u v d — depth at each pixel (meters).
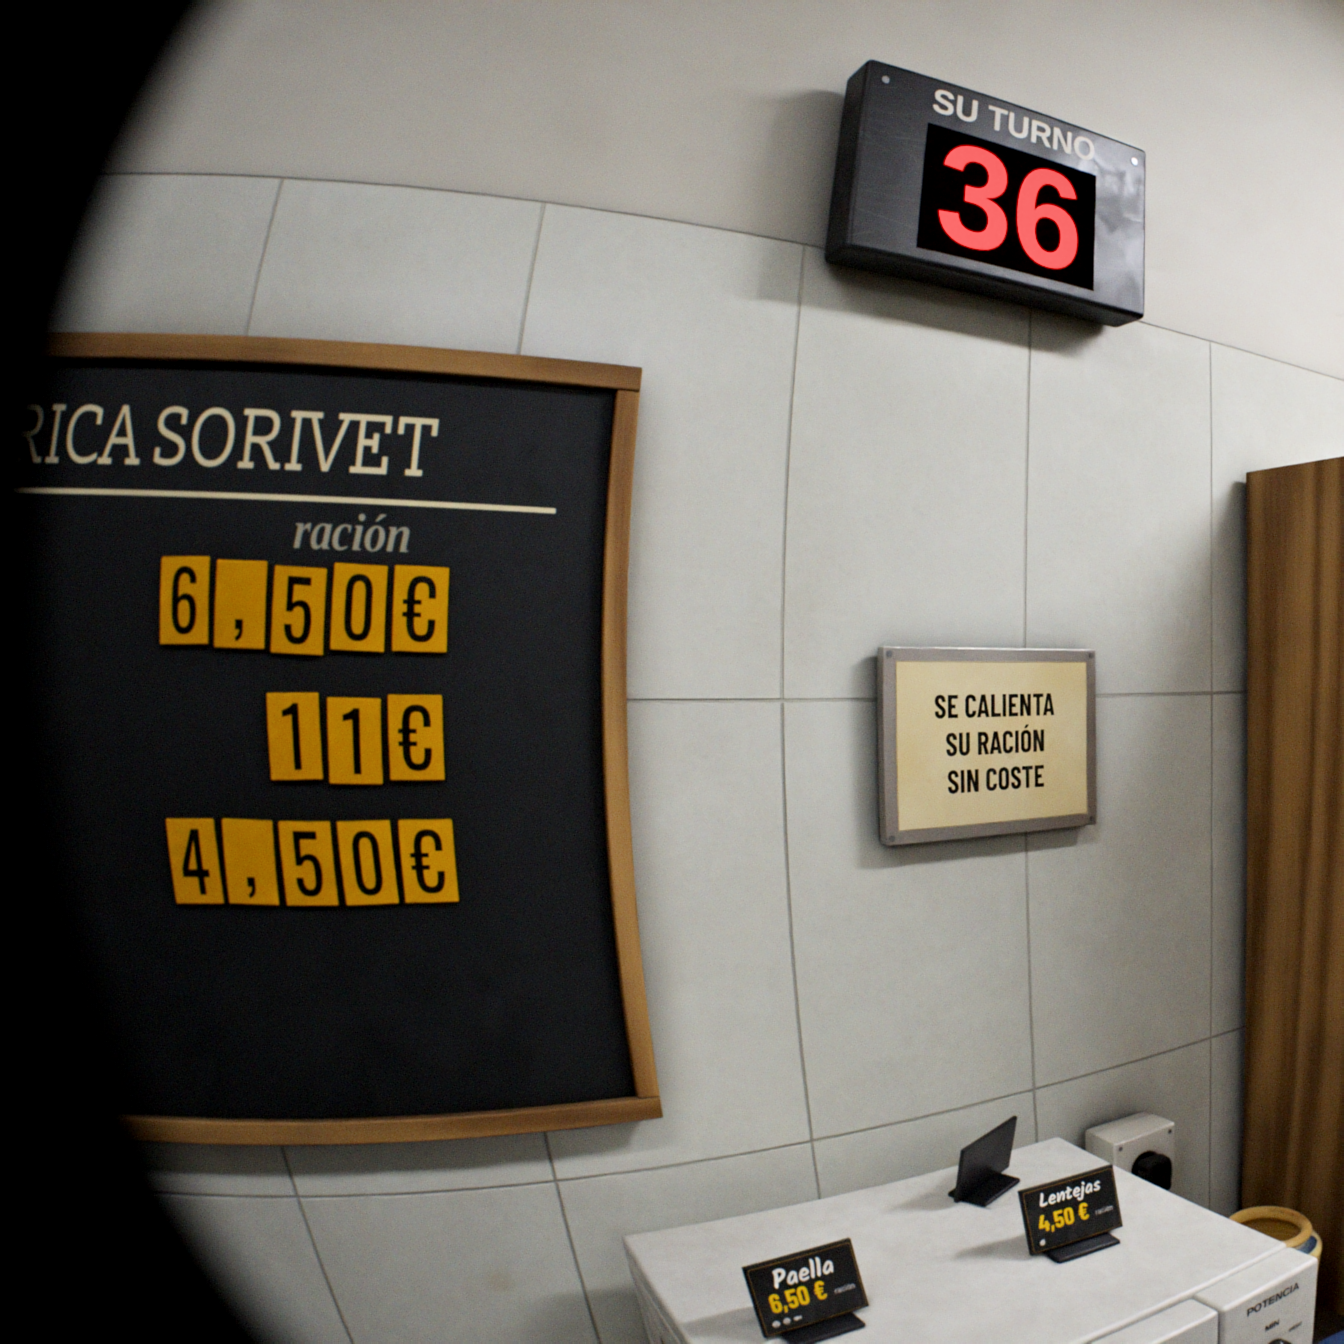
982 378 0.999
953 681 0.950
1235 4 1.278
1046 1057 1.024
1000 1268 0.700
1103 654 1.093
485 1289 0.602
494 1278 0.611
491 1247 0.616
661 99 0.769
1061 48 1.076
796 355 0.866
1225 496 1.219
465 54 0.634
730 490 0.826
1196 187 1.214
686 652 0.797
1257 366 1.263
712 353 0.812
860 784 0.902
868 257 0.865
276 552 0.542
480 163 0.660
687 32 0.779
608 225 0.741
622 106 0.744
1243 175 1.271
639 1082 0.714
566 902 0.697
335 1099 0.534
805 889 0.860
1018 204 0.961
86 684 0.416
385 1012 0.579
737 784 0.823
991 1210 0.798
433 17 0.605
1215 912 1.191
